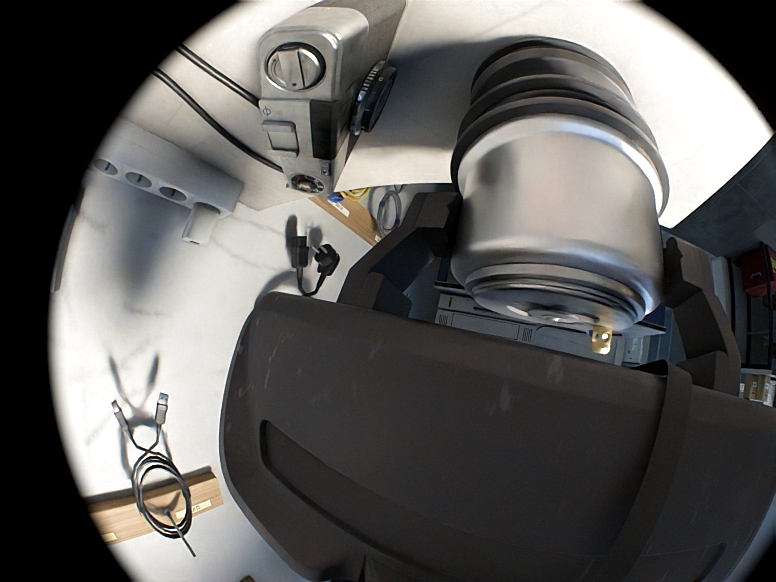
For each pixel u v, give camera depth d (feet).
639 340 9.282
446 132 0.391
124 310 0.307
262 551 0.924
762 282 1.564
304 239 1.017
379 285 0.205
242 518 0.847
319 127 0.183
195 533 0.481
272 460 0.181
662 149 0.216
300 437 0.167
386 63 0.174
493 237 0.170
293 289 1.238
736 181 0.988
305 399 0.172
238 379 0.197
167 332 0.527
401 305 0.248
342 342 0.172
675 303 0.167
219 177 0.455
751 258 1.824
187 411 0.629
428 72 0.231
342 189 0.679
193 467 0.611
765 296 1.771
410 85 0.264
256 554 0.861
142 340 0.406
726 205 1.564
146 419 0.403
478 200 0.192
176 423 0.561
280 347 0.194
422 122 0.367
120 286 0.272
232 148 0.364
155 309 0.456
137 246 0.310
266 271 1.016
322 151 0.231
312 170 0.281
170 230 0.441
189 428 0.629
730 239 2.124
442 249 0.249
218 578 0.465
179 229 0.481
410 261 0.245
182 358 0.611
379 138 0.426
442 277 2.746
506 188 0.165
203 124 0.218
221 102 0.183
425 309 3.644
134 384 0.362
